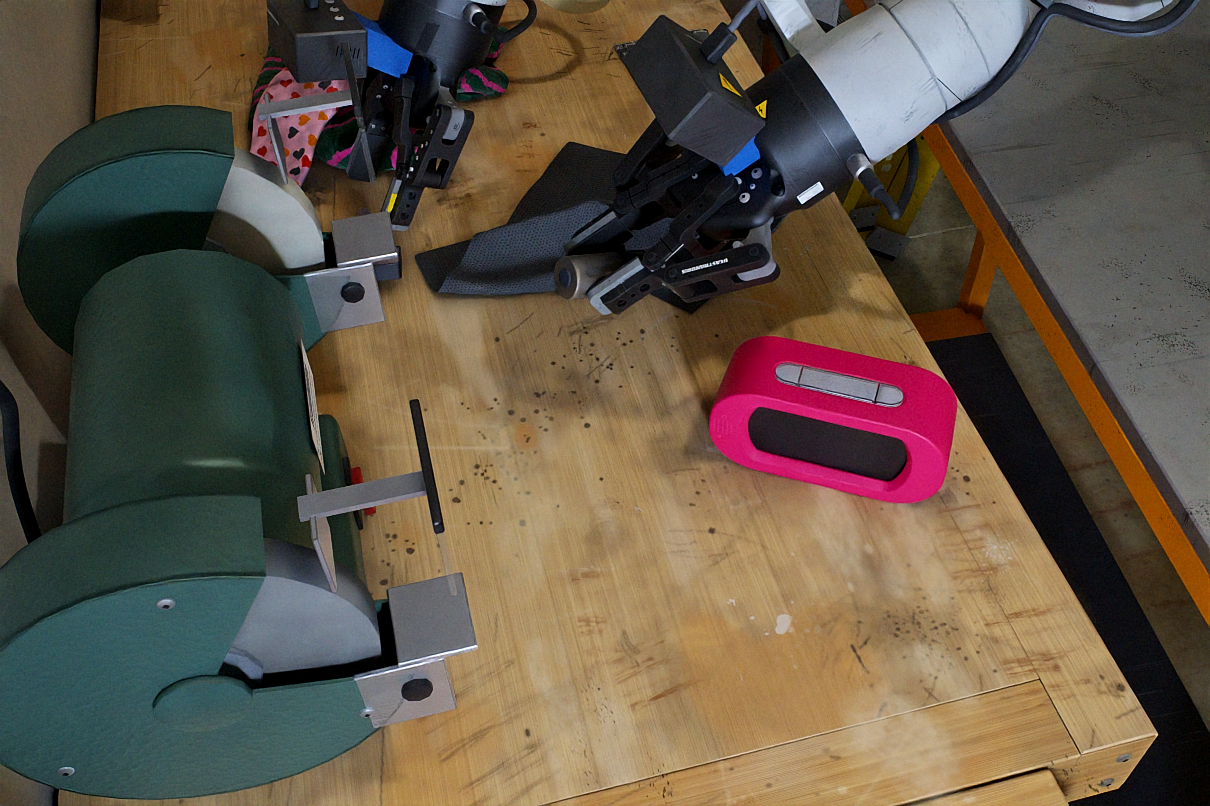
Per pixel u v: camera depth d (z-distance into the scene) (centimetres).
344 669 52.8
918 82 62.7
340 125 94.4
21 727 48.1
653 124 70.9
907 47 62.2
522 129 97.5
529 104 99.8
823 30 66.7
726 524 71.2
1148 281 78.9
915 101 63.1
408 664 51.8
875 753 61.5
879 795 60.1
